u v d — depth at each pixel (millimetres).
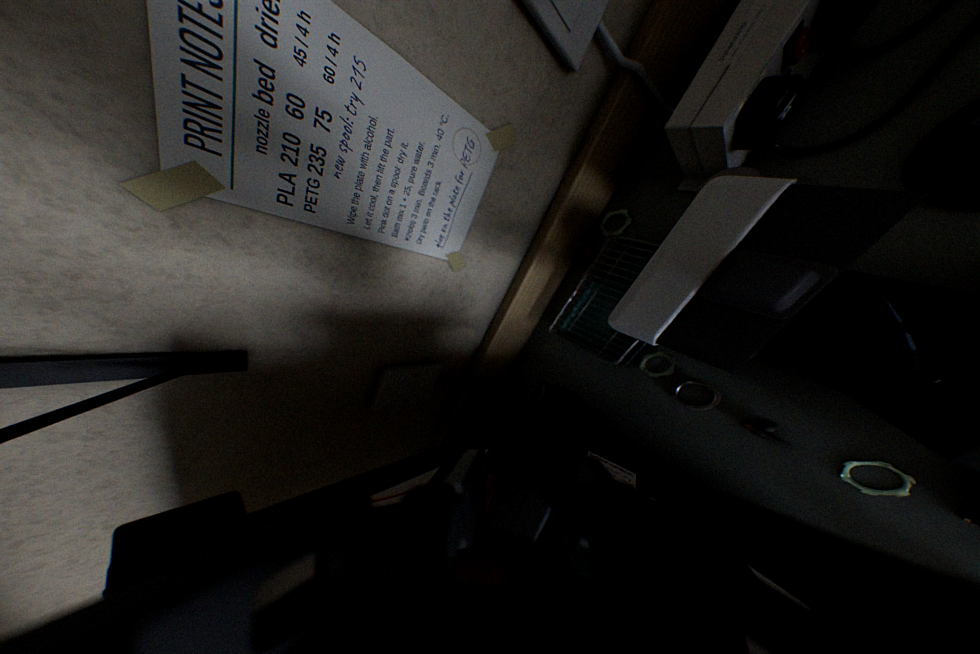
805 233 131
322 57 166
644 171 363
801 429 290
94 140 140
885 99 240
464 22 196
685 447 360
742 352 149
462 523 76
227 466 309
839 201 124
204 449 280
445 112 221
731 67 220
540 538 144
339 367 316
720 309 154
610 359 400
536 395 119
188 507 125
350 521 61
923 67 227
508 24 212
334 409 352
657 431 379
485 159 265
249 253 204
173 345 211
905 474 249
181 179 163
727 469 333
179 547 111
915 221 236
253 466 331
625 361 396
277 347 260
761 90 217
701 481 352
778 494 306
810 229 130
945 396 132
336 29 163
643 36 273
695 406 347
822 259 128
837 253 125
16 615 269
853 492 271
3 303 153
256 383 269
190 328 211
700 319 160
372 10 167
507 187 302
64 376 181
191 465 282
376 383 369
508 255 368
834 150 261
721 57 223
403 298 310
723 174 231
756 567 251
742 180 141
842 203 123
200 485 303
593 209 384
